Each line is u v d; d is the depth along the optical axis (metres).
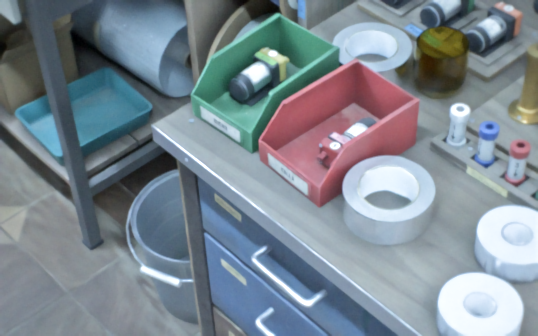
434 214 1.375
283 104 1.419
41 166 2.623
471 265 1.311
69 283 2.350
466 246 1.333
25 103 2.464
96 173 2.597
